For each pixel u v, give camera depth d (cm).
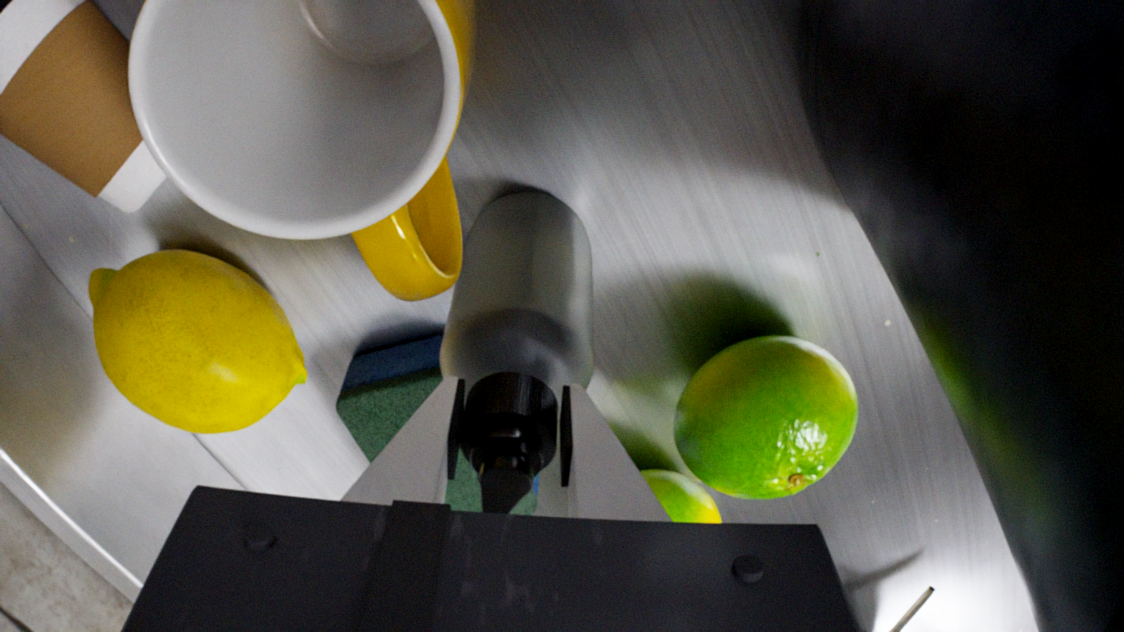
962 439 39.4
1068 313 11.1
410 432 21.4
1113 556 9.3
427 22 27.1
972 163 14.5
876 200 20.9
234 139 22.6
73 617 31.6
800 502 42.6
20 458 29.8
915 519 43.4
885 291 34.0
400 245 22.0
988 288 13.9
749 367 31.6
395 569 13.6
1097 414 10.1
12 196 32.4
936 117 16.2
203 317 29.9
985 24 14.4
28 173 31.7
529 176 31.6
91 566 33.3
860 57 20.8
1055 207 11.6
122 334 29.2
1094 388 10.2
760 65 28.2
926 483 41.5
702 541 15.2
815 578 14.3
